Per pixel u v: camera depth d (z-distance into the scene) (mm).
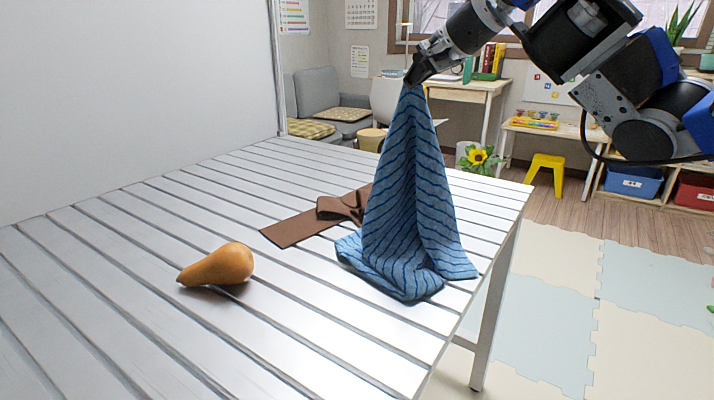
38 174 781
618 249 1991
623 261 1891
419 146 569
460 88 2619
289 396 409
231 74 1116
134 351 466
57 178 811
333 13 3575
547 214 2376
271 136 1318
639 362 1332
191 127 1050
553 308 1587
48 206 810
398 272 554
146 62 906
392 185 601
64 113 793
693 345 1400
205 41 1020
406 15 3242
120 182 925
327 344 475
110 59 840
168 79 961
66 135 805
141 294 564
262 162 1092
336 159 1111
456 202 843
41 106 757
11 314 527
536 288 1706
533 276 1786
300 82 3071
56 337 488
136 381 427
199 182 958
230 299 566
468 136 3283
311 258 648
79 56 790
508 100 2986
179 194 892
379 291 567
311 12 3421
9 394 412
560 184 2562
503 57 2801
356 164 1071
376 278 574
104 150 876
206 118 1083
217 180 970
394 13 3223
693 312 1558
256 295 561
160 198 873
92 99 830
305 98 3143
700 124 319
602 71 358
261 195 884
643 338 1433
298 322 510
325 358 455
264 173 1012
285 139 1305
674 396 1210
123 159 917
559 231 2165
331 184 941
